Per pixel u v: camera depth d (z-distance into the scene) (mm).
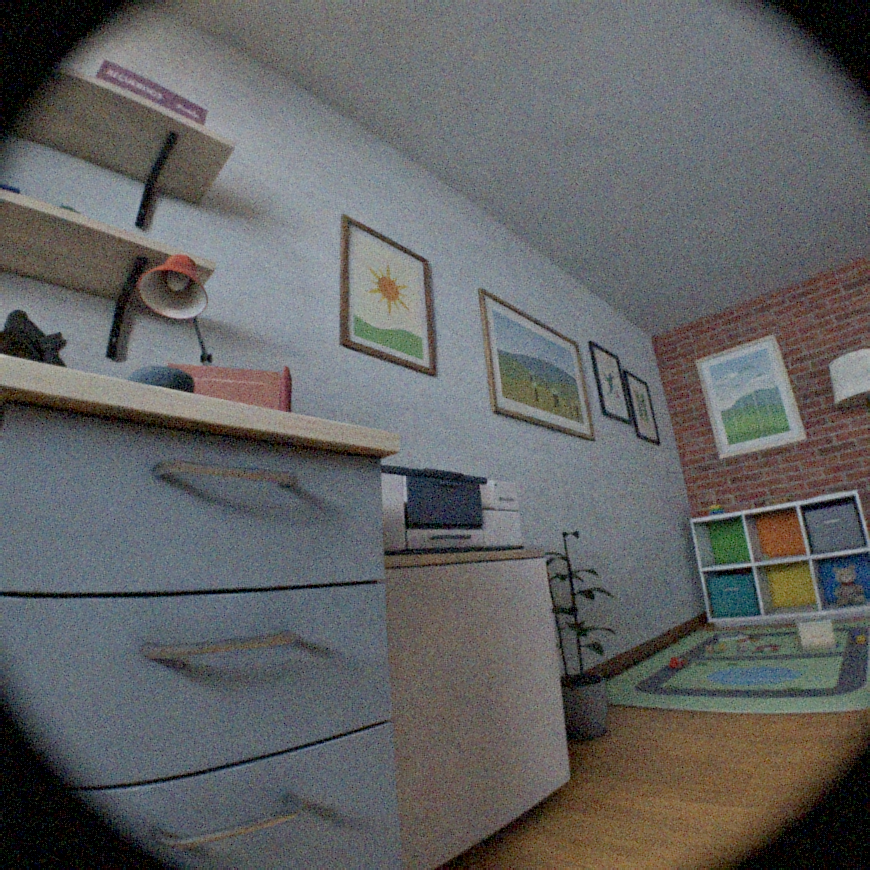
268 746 415
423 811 724
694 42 1576
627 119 1938
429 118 1890
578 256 2890
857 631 2054
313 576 504
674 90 1793
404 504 955
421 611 850
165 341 1094
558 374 2518
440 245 2068
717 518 3111
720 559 3329
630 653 2268
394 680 766
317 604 498
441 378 1814
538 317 2568
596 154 2127
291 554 493
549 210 2483
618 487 2707
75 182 1009
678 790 949
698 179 2294
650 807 895
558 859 751
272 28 1451
